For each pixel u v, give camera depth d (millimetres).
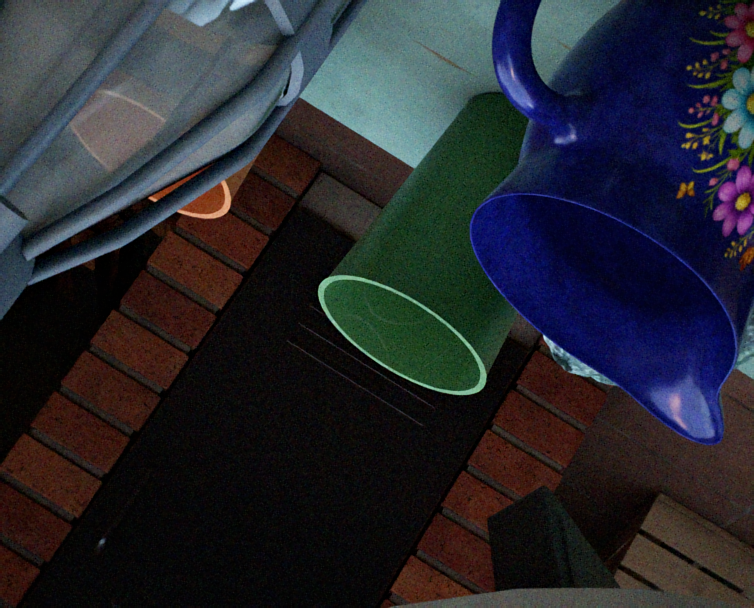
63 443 2428
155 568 2400
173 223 2828
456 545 2480
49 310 3269
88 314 3011
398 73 801
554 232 646
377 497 2486
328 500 2473
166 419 2469
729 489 2814
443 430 2535
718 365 612
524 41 564
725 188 569
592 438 2922
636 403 2738
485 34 742
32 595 2360
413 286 719
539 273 640
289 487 2469
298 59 508
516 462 2535
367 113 844
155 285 2524
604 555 3188
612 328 640
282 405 2505
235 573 2417
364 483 2490
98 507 2413
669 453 2820
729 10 589
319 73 837
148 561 2402
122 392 2466
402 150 855
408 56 786
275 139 2629
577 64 599
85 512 2440
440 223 734
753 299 585
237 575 2417
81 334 3098
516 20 563
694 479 2850
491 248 626
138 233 511
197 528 2428
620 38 593
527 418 2559
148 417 2463
